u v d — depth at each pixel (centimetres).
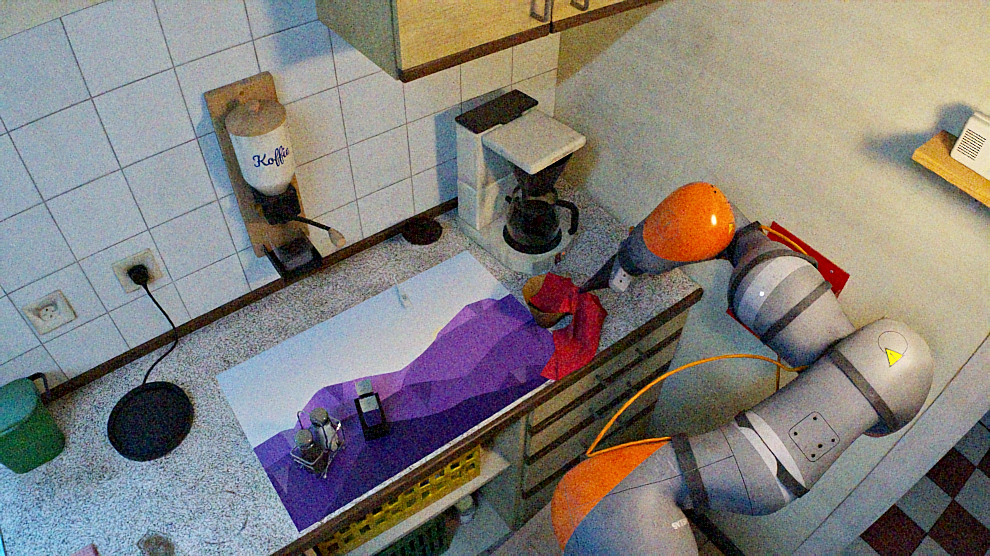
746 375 155.4
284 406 129.2
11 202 100.5
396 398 130.9
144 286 125.3
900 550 193.7
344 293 150.7
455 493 155.0
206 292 139.7
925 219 100.3
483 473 158.7
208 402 129.5
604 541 78.9
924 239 101.9
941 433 111.8
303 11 114.4
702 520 198.0
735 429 83.6
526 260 152.2
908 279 107.7
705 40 122.7
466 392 132.1
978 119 80.1
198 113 113.9
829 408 77.7
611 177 166.2
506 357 138.2
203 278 136.9
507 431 153.0
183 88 109.2
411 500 152.8
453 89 148.0
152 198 118.1
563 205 147.9
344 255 157.2
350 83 130.3
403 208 161.8
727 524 189.8
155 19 98.7
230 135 111.2
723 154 132.1
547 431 151.2
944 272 101.1
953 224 96.3
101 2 91.6
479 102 155.4
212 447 122.4
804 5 101.9
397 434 125.2
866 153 104.7
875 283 114.0
